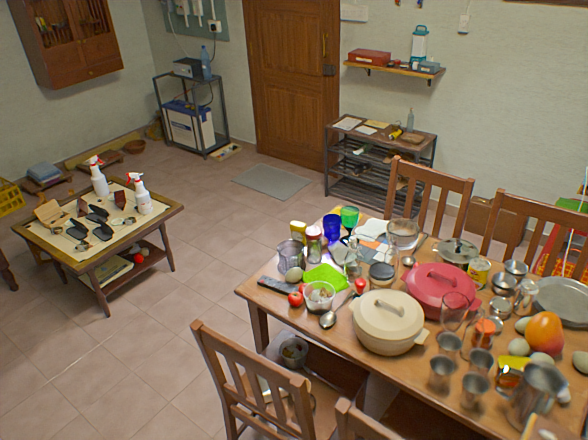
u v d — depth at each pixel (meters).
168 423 2.113
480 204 3.036
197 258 3.119
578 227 1.793
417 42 2.808
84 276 2.755
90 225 2.652
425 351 1.467
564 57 2.423
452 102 2.943
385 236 1.979
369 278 1.603
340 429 1.208
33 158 4.088
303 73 3.606
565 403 1.287
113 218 2.701
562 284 1.647
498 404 1.298
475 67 2.744
